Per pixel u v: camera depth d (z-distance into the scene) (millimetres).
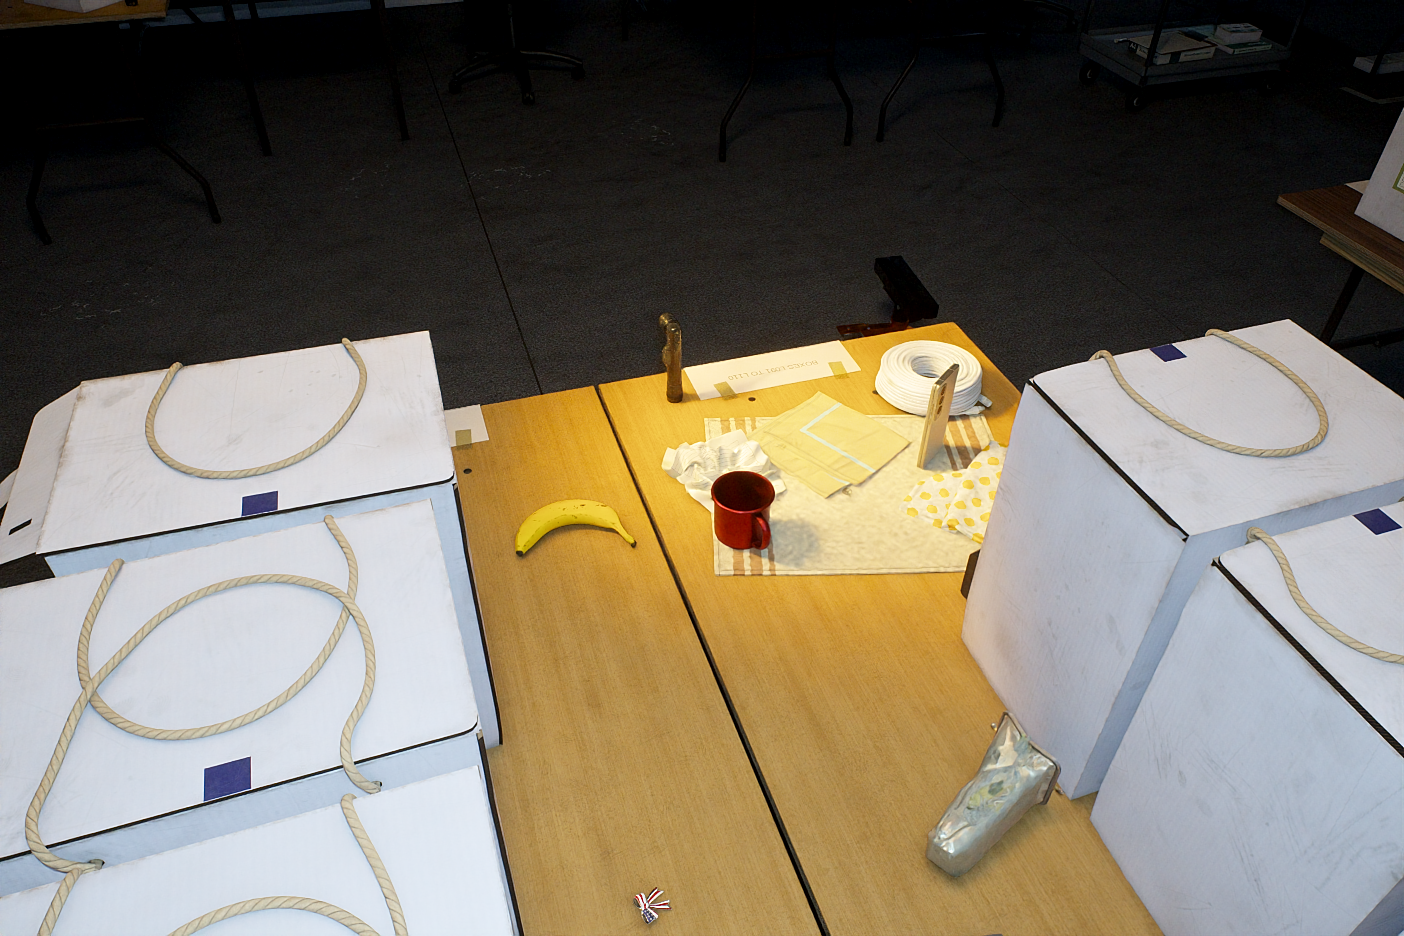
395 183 3956
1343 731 766
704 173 4061
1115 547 979
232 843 653
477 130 4355
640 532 1474
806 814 1136
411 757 716
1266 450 959
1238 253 3619
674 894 1064
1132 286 3434
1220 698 888
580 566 1421
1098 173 4110
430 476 926
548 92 4698
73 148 4162
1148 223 3785
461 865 643
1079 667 1078
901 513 1506
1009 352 3123
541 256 3536
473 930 612
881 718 1234
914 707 1247
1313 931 838
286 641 778
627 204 3846
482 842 655
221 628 787
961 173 4093
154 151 4150
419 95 4649
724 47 5198
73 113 4437
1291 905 856
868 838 1115
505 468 1577
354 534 868
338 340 3123
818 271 3482
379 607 806
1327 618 810
